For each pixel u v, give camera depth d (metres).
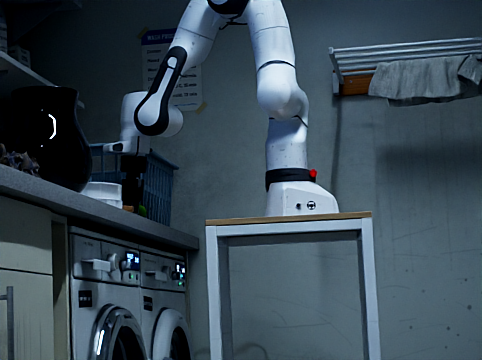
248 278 3.774
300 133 3.032
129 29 3.960
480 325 3.628
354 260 3.723
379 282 3.700
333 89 3.748
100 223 2.814
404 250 3.700
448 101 3.549
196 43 3.139
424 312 3.663
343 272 3.724
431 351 3.643
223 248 3.180
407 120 3.755
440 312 3.655
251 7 3.073
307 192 2.962
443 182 3.708
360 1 3.836
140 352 2.993
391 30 3.804
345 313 3.705
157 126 3.090
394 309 3.680
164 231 3.321
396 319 3.675
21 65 3.317
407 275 3.688
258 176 3.814
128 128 3.200
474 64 3.486
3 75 3.316
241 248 3.791
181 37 3.145
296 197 2.957
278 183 2.980
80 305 2.636
